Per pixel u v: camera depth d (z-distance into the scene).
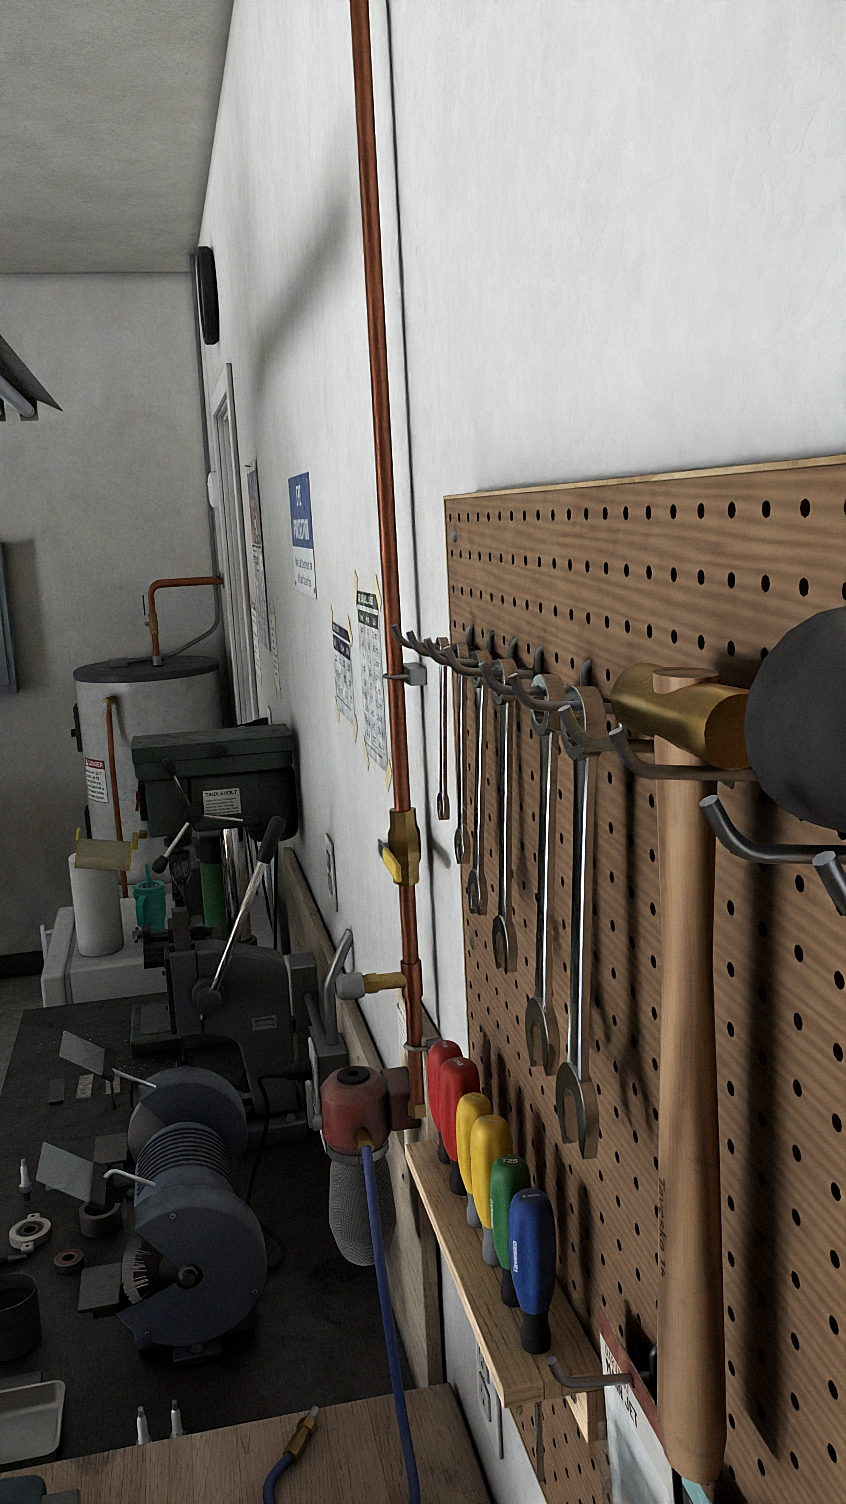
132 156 3.111
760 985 0.445
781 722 0.286
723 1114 0.487
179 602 4.793
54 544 4.655
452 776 1.022
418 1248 1.288
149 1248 1.362
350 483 1.413
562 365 0.664
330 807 1.888
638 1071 0.578
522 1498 1.008
